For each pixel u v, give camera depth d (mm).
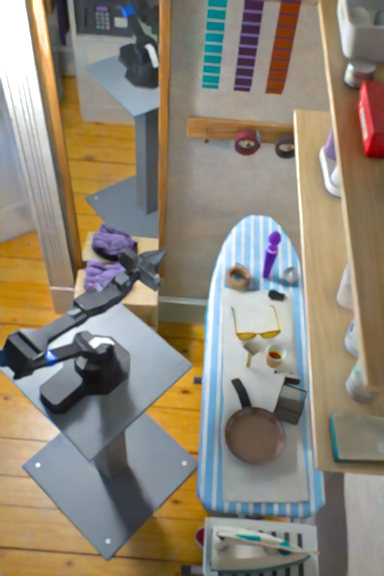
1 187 2998
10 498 2479
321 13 1497
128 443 2630
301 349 1945
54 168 2254
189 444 2656
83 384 1825
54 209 2427
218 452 1727
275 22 1755
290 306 2042
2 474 2536
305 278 1431
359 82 1298
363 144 1207
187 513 2480
